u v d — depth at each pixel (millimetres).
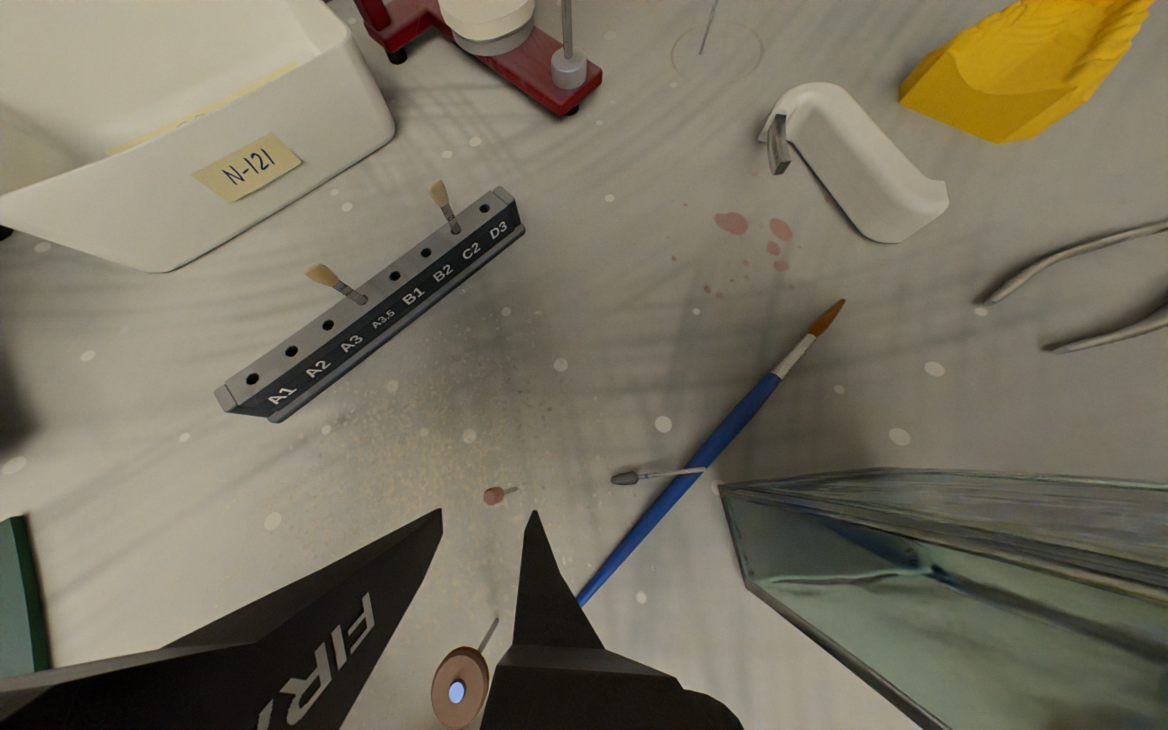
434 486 164
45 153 236
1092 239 178
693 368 173
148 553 166
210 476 175
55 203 173
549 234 207
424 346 189
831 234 191
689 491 155
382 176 234
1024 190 189
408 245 213
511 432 170
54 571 167
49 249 229
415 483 166
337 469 171
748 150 215
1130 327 158
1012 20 193
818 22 243
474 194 222
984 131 200
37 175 215
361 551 87
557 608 64
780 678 132
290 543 162
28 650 155
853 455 154
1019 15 192
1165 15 213
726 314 181
